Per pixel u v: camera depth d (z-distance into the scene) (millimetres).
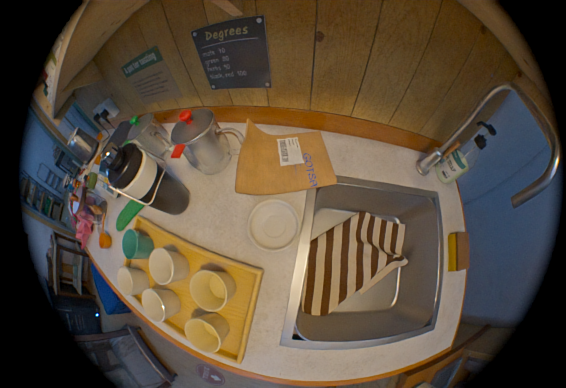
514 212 199
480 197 463
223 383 452
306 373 138
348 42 182
